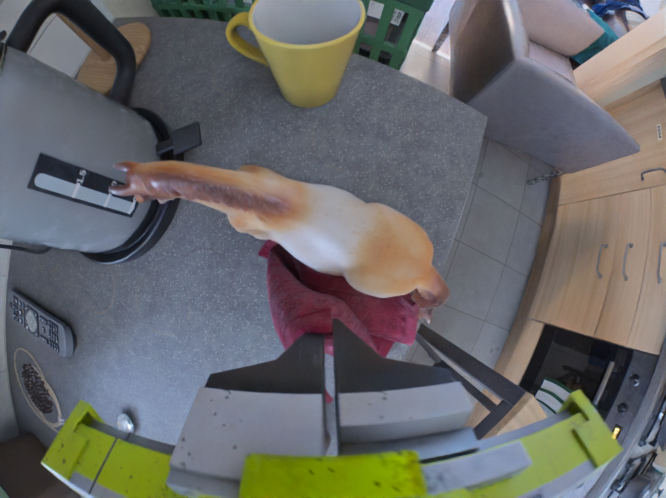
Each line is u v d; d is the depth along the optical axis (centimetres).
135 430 24.4
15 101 6.1
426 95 26.9
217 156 25.5
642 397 35.8
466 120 27.1
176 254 25.2
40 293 23.7
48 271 23.9
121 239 20.8
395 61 33.8
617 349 53.5
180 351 25.1
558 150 78.2
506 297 121.9
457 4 79.1
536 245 123.5
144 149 19.4
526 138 79.9
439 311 119.7
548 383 73.7
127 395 24.5
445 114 27.0
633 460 28.0
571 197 99.4
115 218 18.2
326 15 19.0
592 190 85.6
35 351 23.3
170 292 25.1
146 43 24.0
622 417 39.6
